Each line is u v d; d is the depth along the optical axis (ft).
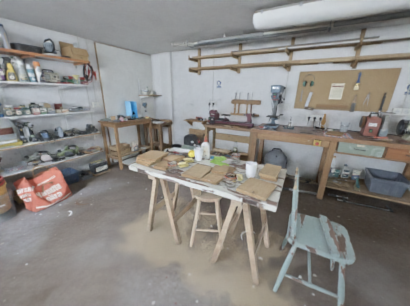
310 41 8.481
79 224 6.371
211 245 5.574
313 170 9.917
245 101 10.496
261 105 10.331
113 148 10.870
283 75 9.394
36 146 8.508
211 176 4.353
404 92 7.438
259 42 9.524
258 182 4.092
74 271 4.702
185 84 12.397
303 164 10.085
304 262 5.055
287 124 9.791
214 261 4.943
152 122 13.087
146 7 5.903
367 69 7.749
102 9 6.094
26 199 6.925
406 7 4.459
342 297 3.632
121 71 11.335
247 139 11.011
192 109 12.664
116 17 6.727
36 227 6.200
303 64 8.512
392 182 6.993
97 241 5.658
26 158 7.997
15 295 4.130
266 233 5.391
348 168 8.592
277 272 4.759
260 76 9.945
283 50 8.610
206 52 11.068
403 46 7.117
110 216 6.806
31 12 6.411
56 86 8.769
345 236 3.998
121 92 11.585
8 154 7.740
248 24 7.205
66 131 9.306
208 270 4.784
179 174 4.590
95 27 7.803
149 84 13.434
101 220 6.586
